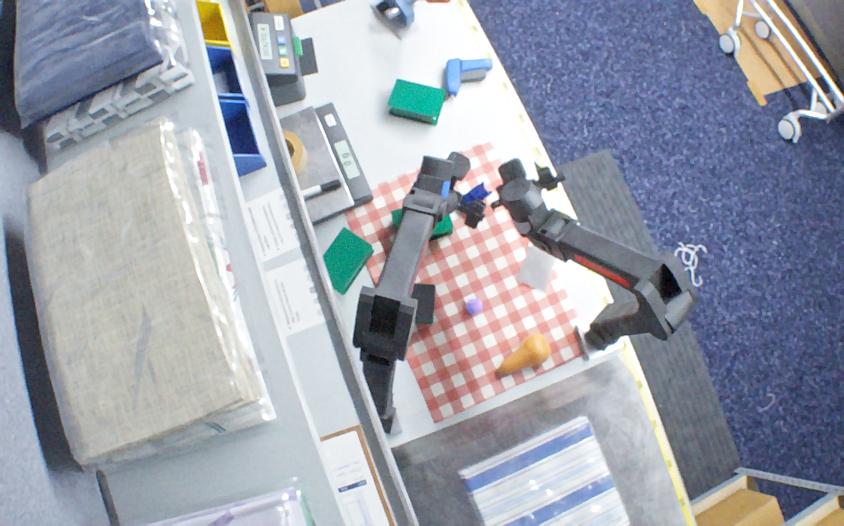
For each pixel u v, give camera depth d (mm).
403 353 797
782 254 2081
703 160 2188
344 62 1341
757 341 2002
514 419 1090
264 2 1361
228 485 436
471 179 1255
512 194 946
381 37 1355
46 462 384
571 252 885
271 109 815
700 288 2061
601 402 1080
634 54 2317
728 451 1904
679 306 761
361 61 1340
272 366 459
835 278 2047
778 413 1930
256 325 468
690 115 2239
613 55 2317
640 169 2184
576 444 1024
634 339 2022
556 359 1156
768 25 2061
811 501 1835
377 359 835
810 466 1870
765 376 1967
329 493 433
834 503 1250
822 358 1970
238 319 458
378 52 1345
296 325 748
